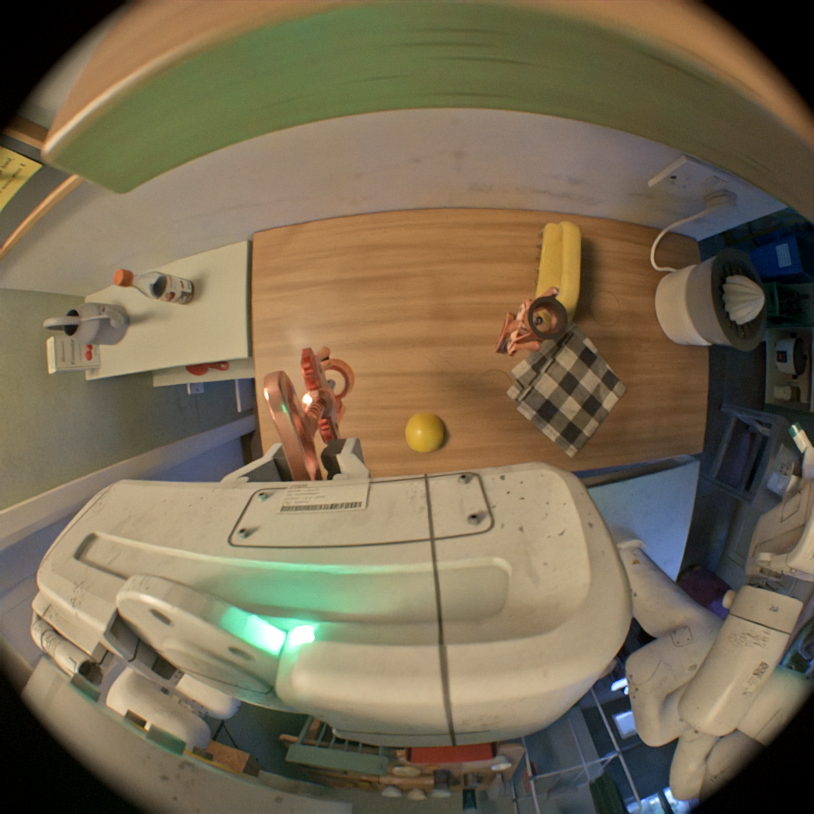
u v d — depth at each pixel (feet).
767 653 0.304
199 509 0.299
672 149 0.689
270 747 2.898
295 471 0.418
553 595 0.169
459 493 0.295
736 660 0.366
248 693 0.175
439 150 0.954
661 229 1.411
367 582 0.221
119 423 2.121
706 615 0.919
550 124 0.744
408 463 1.617
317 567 0.230
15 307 0.974
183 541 0.252
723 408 4.219
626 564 1.594
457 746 2.700
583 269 1.458
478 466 1.606
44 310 1.253
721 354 4.232
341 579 0.225
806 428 2.850
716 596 3.622
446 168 1.083
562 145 0.852
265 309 1.545
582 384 1.519
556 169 1.025
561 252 1.339
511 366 1.537
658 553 1.755
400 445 1.606
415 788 2.944
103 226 0.908
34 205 0.467
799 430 0.532
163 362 1.688
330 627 0.174
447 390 1.564
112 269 1.400
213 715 0.882
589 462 1.583
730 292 0.951
